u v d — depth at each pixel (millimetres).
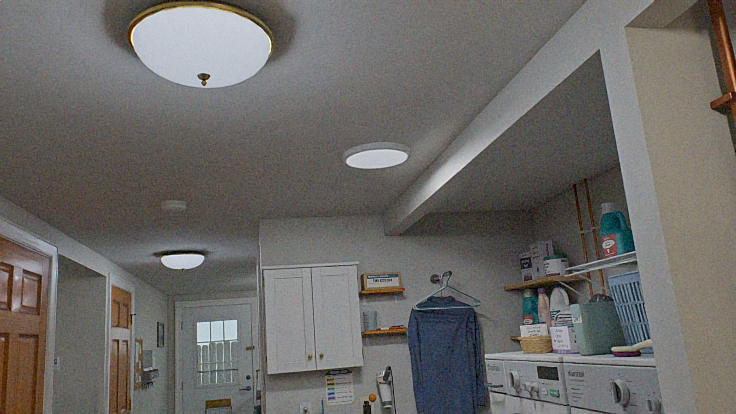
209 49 1366
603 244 2818
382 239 3810
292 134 2254
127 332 5396
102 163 2417
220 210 3385
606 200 3188
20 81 1667
